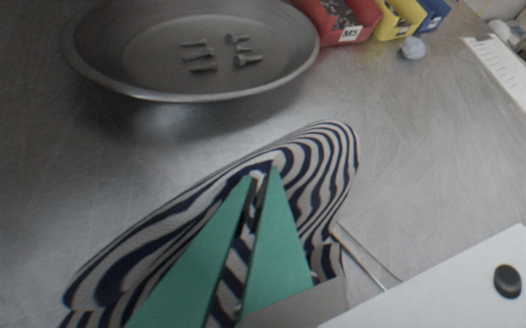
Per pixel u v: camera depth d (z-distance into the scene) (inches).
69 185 6.49
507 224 13.31
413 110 15.39
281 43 13.24
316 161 5.53
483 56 26.74
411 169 12.42
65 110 7.37
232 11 12.52
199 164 8.18
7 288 5.18
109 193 6.76
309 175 5.36
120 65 8.59
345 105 12.90
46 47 8.11
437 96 17.69
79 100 7.68
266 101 10.81
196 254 2.26
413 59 19.00
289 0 16.14
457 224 11.72
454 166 14.08
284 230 2.68
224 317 4.21
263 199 3.36
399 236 9.99
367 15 17.47
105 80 7.19
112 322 4.68
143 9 9.79
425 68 19.31
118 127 7.74
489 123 18.91
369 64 16.10
